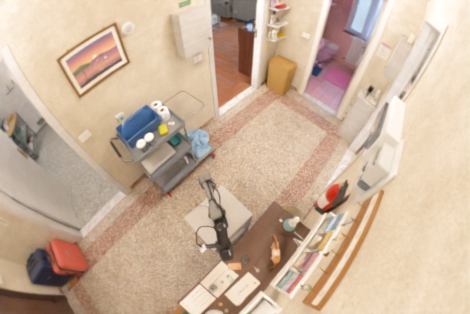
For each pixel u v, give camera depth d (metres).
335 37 3.539
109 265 1.702
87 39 0.835
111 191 2.186
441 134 0.317
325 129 2.762
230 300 1.011
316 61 3.382
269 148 2.560
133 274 1.690
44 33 0.537
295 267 0.785
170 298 1.596
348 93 2.460
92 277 1.584
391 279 0.237
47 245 1.250
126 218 2.020
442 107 0.348
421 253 0.203
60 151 2.500
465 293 0.059
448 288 0.095
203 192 2.231
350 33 3.188
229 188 2.264
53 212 1.446
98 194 2.151
